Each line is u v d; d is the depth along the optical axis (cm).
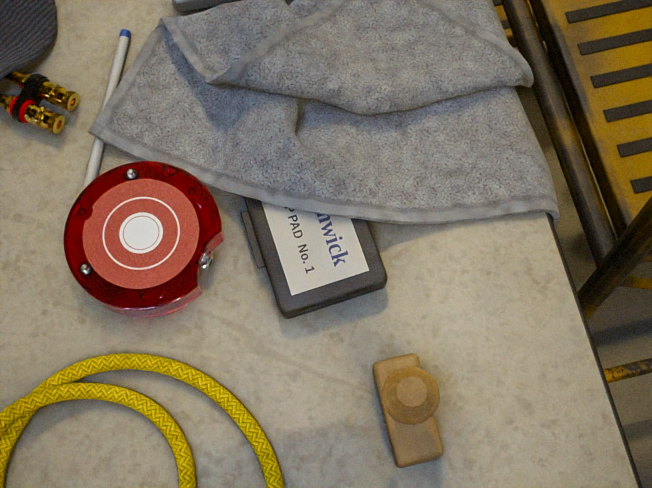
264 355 54.3
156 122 59.8
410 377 46.4
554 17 80.3
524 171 57.2
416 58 59.5
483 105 59.2
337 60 57.8
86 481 52.1
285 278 54.1
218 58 58.9
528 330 54.2
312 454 52.1
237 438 52.6
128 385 54.0
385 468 51.7
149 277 54.3
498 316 54.6
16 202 58.6
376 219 55.2
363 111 57.6
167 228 55.3
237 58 58.6
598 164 76.1
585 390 52.7
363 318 54.9
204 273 56.3
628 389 144.0
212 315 55.3
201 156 58.7
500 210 56.5
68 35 63.0
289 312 53.4
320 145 56.2
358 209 55.0
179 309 55.6
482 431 52.2
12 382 54.4
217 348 54.6
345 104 57.5
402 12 61.0
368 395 53.2
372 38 60.4
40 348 55.0
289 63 56.5
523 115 59.6
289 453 52.2
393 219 55.5
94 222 55.4
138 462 52.4
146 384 54.0
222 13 59.4
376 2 61.0
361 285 53.7
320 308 54.9
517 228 56.5
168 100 60.3
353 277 53.9
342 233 54.9
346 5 60.8
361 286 53.7
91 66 62.0
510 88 59.9
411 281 55.6
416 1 61.2
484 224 56.7
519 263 55.7
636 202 73.7
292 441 52.4
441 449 49.8
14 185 59.0
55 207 58.4
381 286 54.4
